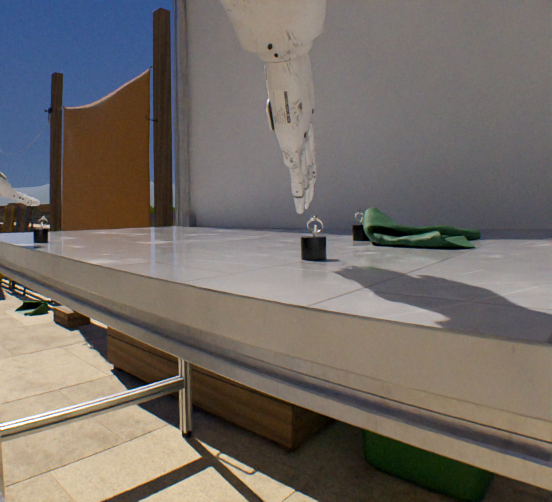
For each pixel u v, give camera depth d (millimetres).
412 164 946
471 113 841
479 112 828
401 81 971
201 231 1204
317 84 1165
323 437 1459
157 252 658
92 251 682
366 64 1046
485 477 991
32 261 717
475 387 190
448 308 243
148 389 1422
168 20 2858
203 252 645
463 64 854
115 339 2190
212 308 350
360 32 1059
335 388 275
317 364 279
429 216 910
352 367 247
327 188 1132
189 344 398
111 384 2019
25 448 1405
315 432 1499
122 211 3151
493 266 376
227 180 1442
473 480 991
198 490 1191
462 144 856
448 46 880
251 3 349
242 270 451
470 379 193
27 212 4311
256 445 1438
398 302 270
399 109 974
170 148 2800
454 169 868
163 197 2735
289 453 1372
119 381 2058
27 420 1175
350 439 1426
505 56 785
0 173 734
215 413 1626
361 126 1056
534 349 171
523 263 377
